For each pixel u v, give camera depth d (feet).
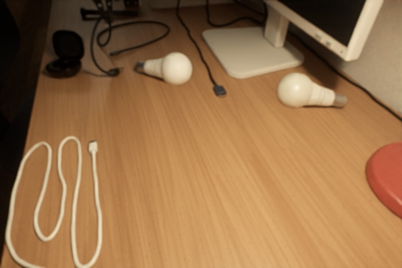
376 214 1.184
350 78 1.961
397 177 1.239
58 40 1.918
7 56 2.859
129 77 1.902
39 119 1.561
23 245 1.049
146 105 1.681
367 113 1.679
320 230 1.121
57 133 1.484
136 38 2.340
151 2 2.820
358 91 1.846
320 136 1.521
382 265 1.033
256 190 1.250
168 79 1.749
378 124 1.608
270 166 1.355
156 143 1.448
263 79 1.929
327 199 1.228
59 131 1.495
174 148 1.425
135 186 1.248
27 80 6.261
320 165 1.370
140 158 1.370
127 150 1.407
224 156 1.394
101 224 1.113
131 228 1.103
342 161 1.393
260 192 1.243
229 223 1.130
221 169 1.333
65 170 1.305
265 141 1.481
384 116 1.662
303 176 1.317
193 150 1.419
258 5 3.144
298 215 1.166
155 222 1.124
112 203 1.183
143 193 1.222
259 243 1.074
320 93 1.615
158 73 1.800
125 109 1.647
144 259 1.019
